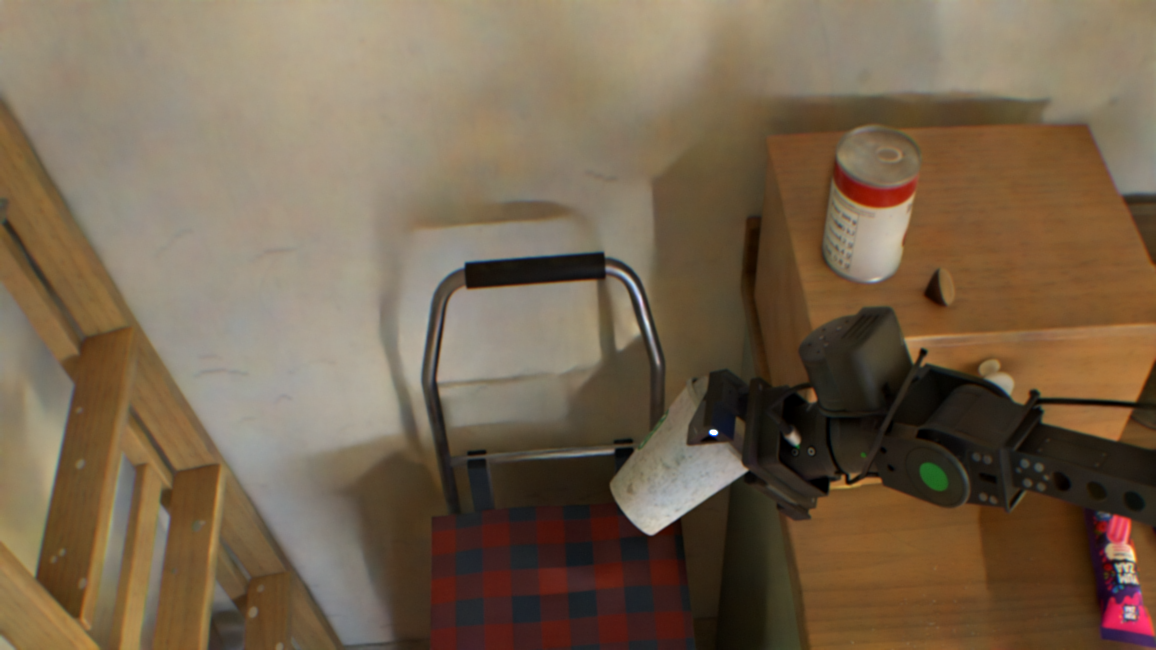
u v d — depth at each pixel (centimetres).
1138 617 115.9
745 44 120.0
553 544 151.7
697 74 122.6
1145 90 126.7
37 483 135.1
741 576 170.3
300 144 125.5
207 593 141.8
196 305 142.5
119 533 160.2
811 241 113.9
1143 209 136.8
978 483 85.7
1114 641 117.5
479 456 148.6
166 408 141.8
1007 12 118.3
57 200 117.0
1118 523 120.5
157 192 128.5
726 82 123.6
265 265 138.6
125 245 133.9
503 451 169.7
